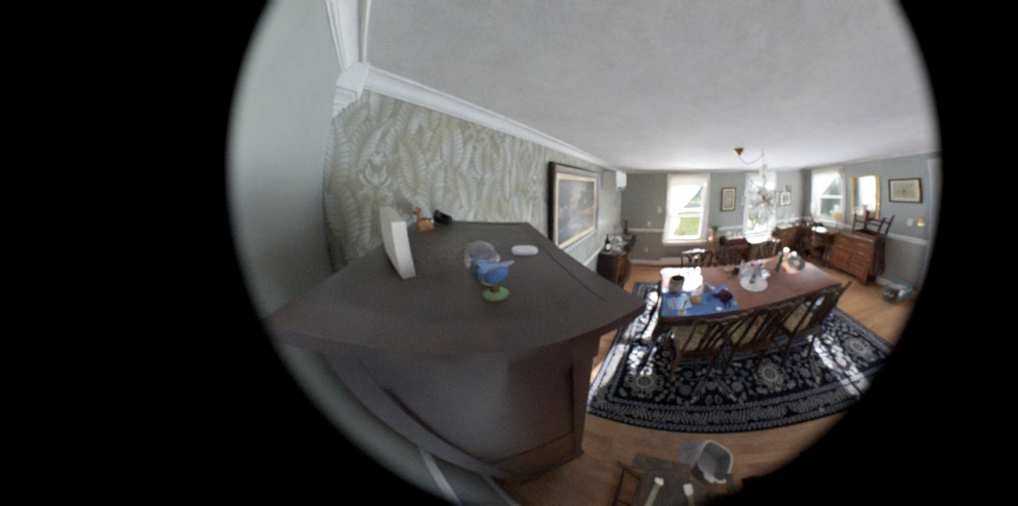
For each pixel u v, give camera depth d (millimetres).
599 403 451
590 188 2252
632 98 689
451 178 656
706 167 2967
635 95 660
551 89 637
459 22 224
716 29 224
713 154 1681
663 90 587
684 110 731
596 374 805
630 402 427
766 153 1259
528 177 1203
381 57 182
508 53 395
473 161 783
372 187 278
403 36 172
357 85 151
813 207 1401
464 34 270
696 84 493
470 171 765
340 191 148
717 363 540
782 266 890
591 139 1412
